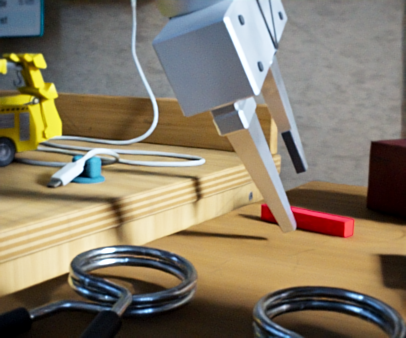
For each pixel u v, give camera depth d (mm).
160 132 719
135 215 485
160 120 717
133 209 483
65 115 780
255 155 406
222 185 581
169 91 775
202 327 310
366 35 656
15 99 601
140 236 500
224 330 307
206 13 382
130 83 800
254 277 378
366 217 514
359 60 663
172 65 378
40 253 416
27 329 298
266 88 481
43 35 855
